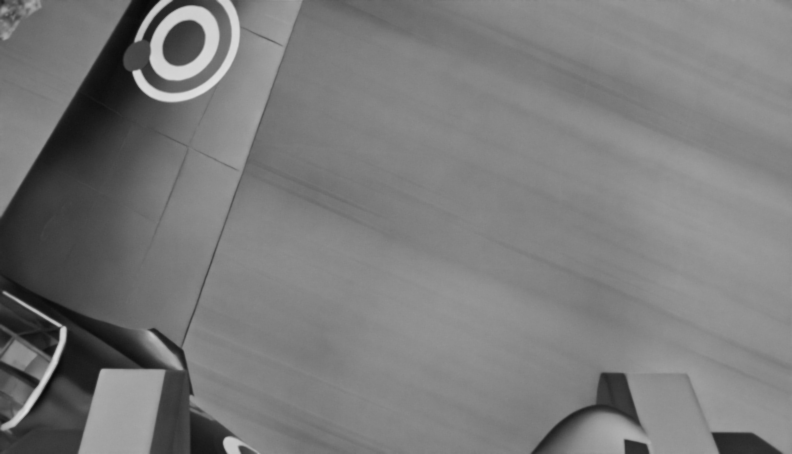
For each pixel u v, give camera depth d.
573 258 0.248
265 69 0.215
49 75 0.244
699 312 0.249
